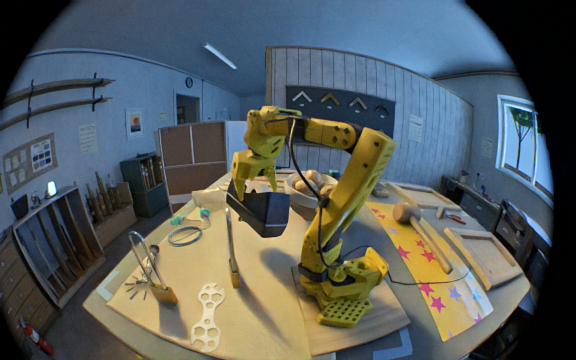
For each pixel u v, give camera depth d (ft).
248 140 0.793
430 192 2.568
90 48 2.236
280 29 5.197
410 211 1.417
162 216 7.736
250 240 1.344
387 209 1.857
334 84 4.656
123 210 6.175
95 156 4.949
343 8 2.901
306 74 4.666
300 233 1.435
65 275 2.916
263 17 4.200
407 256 1.089
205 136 4.416
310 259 0.688
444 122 4.066
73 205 3.713
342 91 4.671
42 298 1.310
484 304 0.413
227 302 0.832
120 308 0.659
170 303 0.754
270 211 0.941
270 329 0.697
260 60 9.324
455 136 4.110
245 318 0.747
